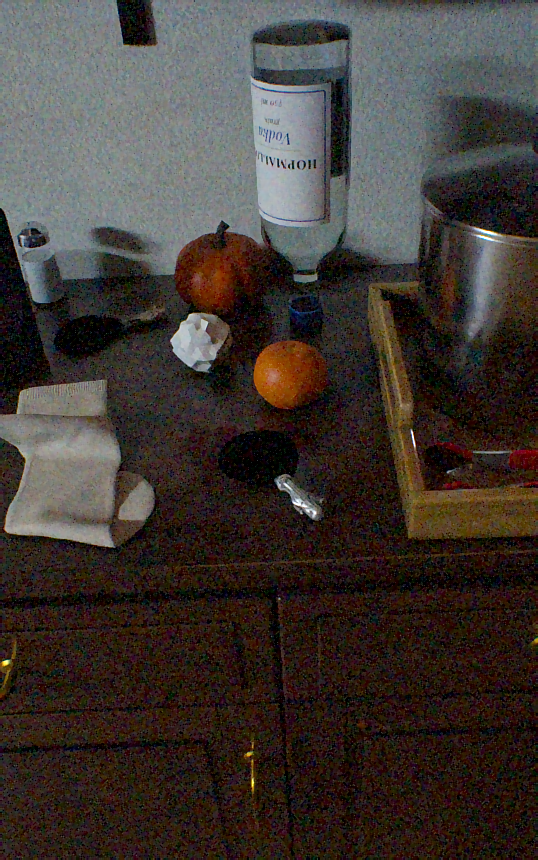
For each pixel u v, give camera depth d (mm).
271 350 616
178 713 634
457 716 650
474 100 726
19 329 672
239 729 654
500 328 522
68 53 689
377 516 536
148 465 588
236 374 679
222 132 740
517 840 843
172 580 511
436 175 551
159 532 532
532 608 545
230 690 605
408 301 719
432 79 713
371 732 678
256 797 669
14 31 676
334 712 639
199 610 538
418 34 687
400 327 715
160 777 715
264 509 546
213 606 535
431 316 570
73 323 732
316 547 515
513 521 502
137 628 546
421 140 751
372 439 602
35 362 707
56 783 718
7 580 507
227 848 838
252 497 556
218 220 801
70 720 637
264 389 615
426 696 629
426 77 711
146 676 588
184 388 666
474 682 613
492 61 704
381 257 835
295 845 830
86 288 816
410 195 788
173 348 683
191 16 672
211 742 683
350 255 833
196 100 720
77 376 687
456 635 562
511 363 538
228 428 619
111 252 822
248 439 584
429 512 496
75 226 801
